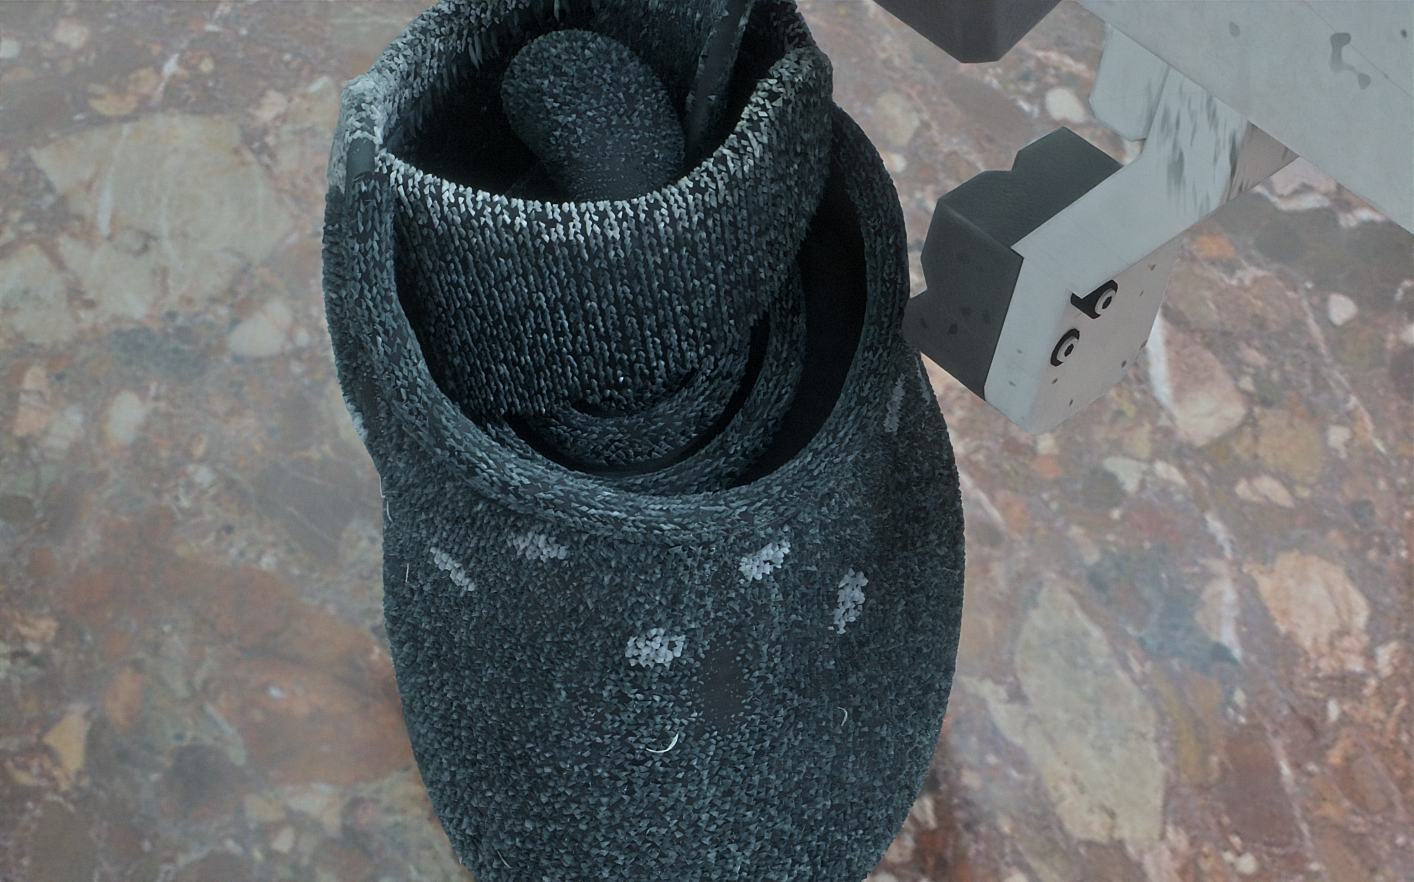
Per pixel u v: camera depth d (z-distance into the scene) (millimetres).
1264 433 433
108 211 447
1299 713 415
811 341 350
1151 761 412
